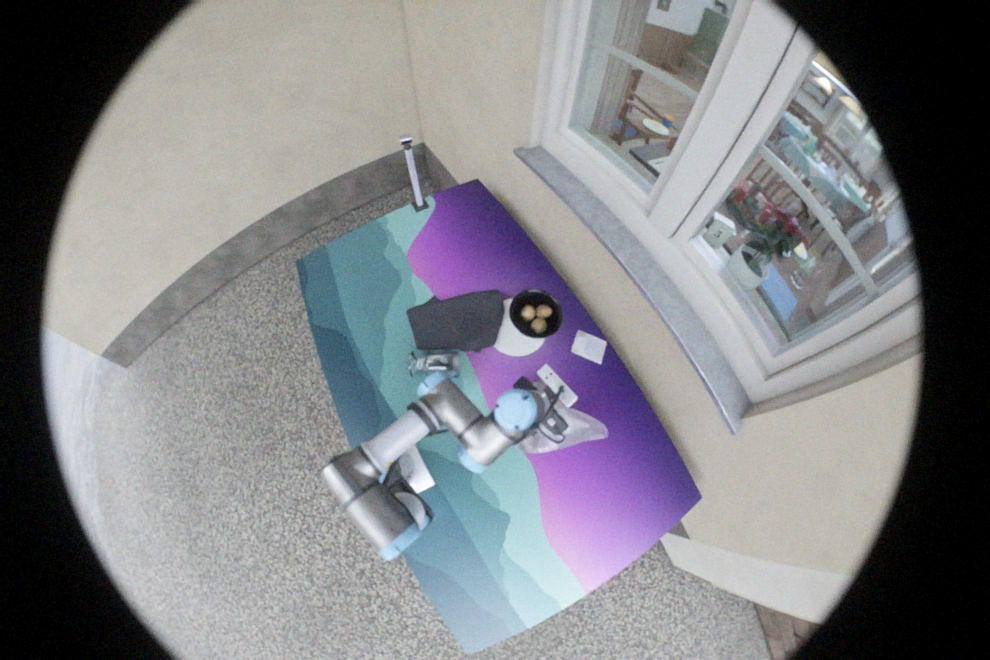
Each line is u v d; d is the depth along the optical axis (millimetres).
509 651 1039
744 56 240
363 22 989
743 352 576
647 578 1169
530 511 740
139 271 1239
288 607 1075
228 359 1671
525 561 684
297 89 1146
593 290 1014
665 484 749
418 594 1180
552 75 691
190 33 480
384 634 1067
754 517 572
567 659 997
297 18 783
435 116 1498
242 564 1147
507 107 884
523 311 925
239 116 1057
